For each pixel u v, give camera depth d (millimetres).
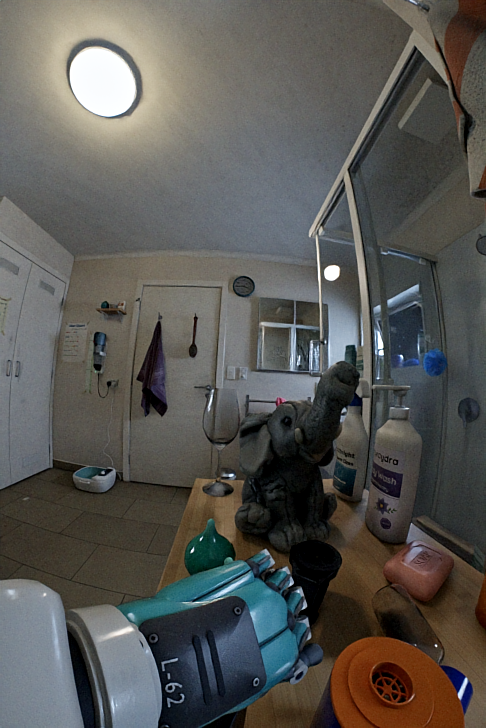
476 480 795
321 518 288
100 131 809
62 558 827
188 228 1745
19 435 1487
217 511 358
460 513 837
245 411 1923
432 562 171
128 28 379
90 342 2010
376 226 1485
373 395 586
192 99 705
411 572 164
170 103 717
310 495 298
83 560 858
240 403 2022
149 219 1606
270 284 2130
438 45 141
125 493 1676
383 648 62
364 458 392
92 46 408
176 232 1798
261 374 2052
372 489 303
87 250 1983
